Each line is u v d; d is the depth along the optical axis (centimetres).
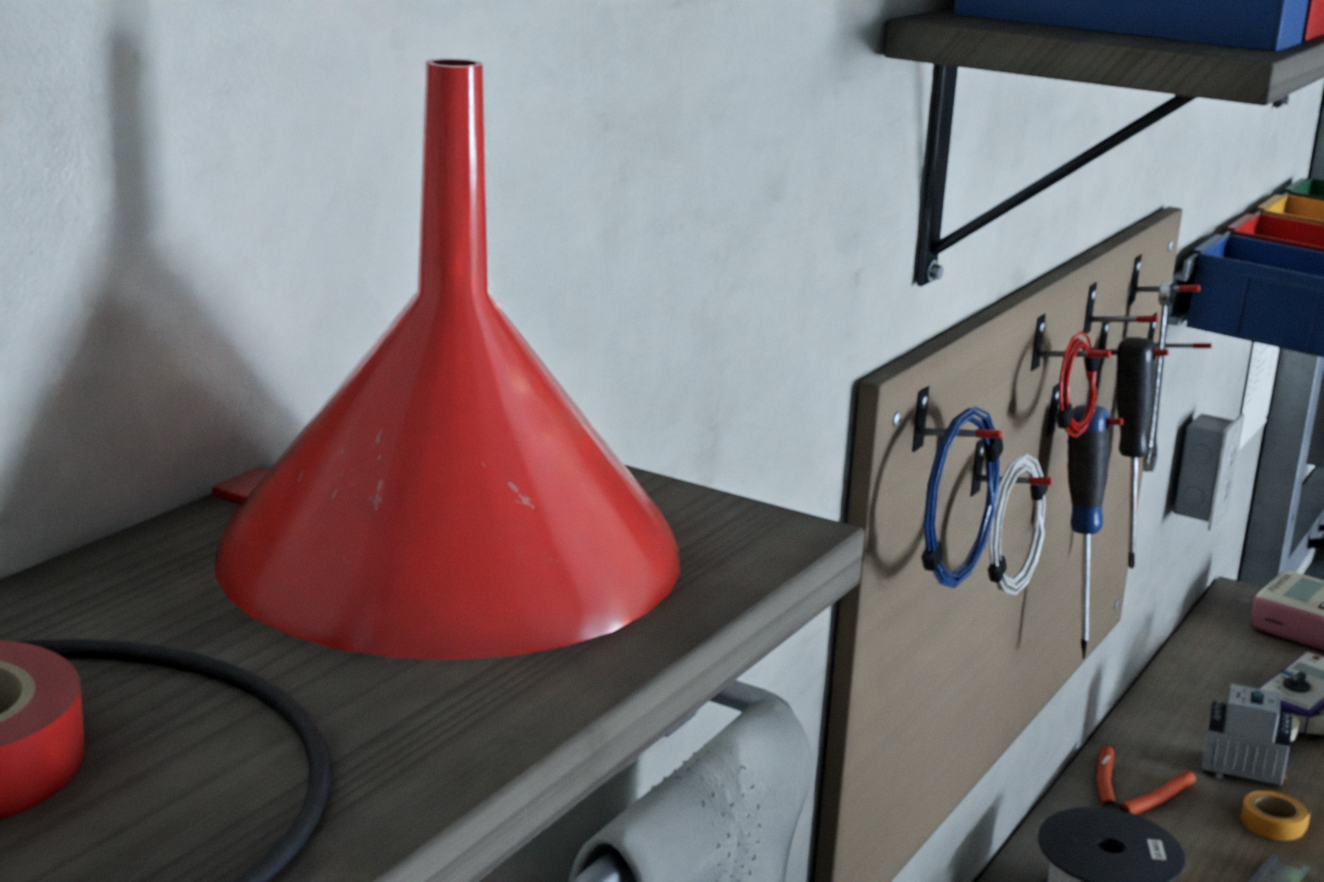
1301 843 165.5
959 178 117.0
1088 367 134.4
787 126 93.9
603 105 78.2
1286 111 198.7
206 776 44.1
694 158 86.2
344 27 62.7
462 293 53.5
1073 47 95.5
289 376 64.3
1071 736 176.8
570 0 74.2
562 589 52.0
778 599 56.1
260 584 52.5
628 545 54.4
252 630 51.7
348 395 54.0
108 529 58.2
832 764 118.0
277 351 63.4
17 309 53.1
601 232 80.4
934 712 131.6
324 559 51.7
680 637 52.6
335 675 49.4
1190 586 210.8
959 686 135.4
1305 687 186.9
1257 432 225.7
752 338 95.9
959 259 120.3
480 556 51.4
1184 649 202.8
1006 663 145.0
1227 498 191.7
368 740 46.1
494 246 73.4
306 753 44.8
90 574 54.7
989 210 111.0
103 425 57.0
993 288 127.6
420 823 42.6
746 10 87.4
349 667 49.8
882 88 103.3
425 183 52.7
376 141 65.5
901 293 112.8
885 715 122.4
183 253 58.4
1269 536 231.9
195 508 60.0
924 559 111.2
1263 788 174.5
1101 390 151.5
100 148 54.4
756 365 97.1
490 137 71.5
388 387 53.0
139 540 57.3
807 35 93.6
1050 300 133.8
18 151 51.8
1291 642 205.9
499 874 85.2
